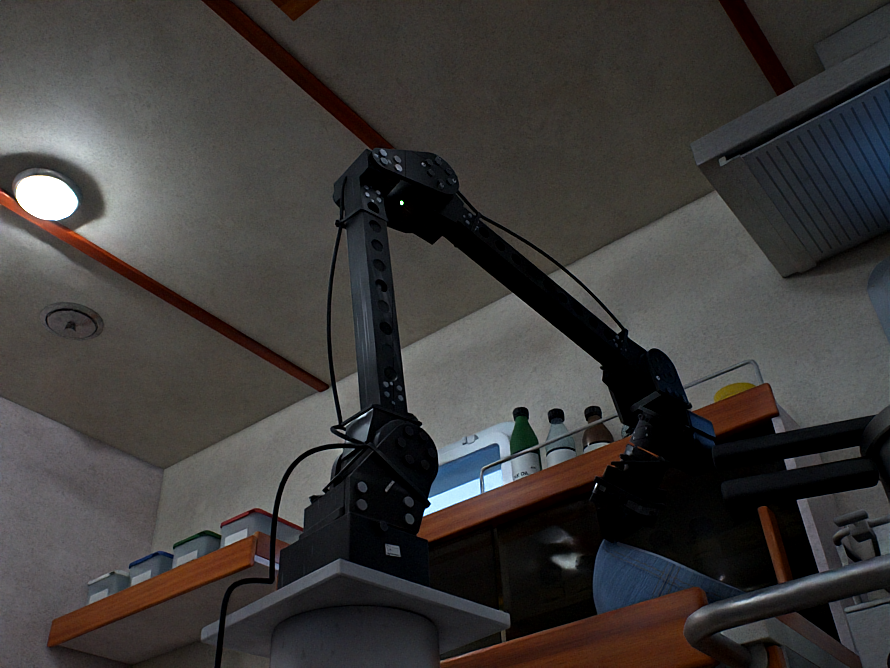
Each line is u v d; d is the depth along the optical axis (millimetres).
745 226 1701
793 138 1518
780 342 1768
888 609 854
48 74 1740
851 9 1698
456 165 1965
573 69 1780
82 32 1671
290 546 768
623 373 1185
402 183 1077
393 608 680
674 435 1133
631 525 1149
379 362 883
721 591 1033
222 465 2759
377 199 1016
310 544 747
